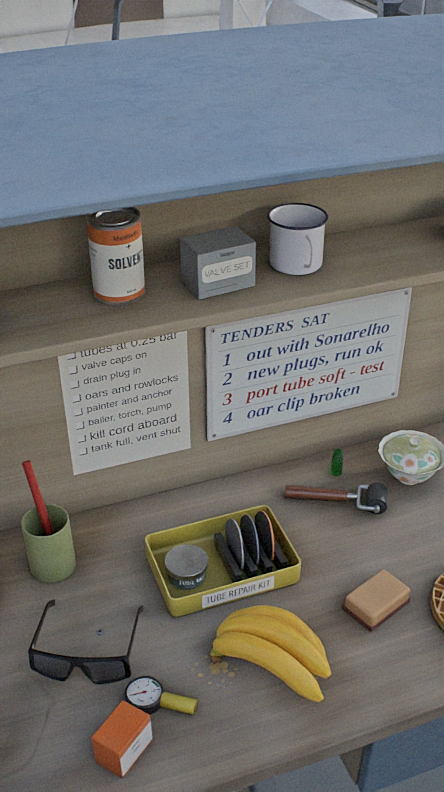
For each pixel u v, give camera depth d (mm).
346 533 1505
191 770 1147
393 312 1536
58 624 1348
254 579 1367
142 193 761
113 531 1512
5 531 1511
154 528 1518
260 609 1283
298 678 1194
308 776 1857
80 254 1275
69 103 968
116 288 1208
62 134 885
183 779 1137
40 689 1251
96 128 898
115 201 755
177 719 1212
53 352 1147
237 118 919
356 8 5131
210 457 1590
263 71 1064
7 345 1144
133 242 1180
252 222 1346
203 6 5717
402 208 1428
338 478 1619
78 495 1532
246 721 1208
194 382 1481
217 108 947
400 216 1436
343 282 1274
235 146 851
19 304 1229
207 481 1615
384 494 1535
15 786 1126
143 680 1243
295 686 1194
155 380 1449
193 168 805
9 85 1030
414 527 1514
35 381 1370
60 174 797
